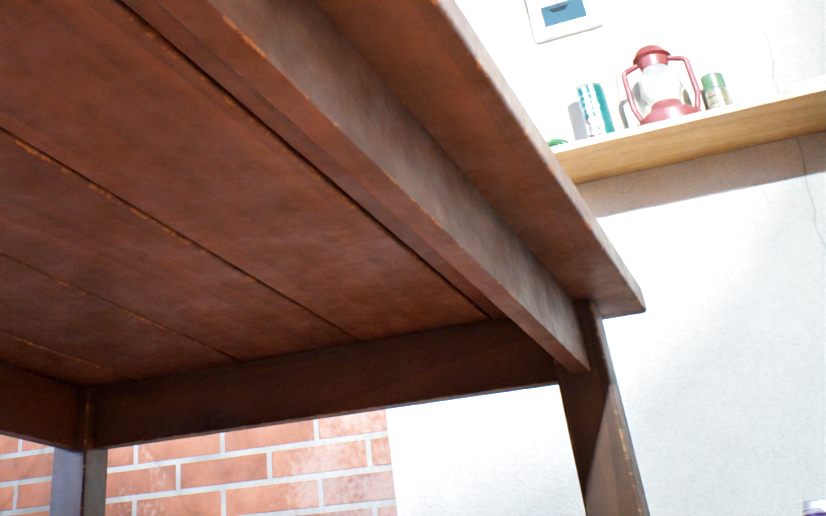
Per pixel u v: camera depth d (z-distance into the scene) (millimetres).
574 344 1084
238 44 507
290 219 931
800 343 2024
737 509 1934
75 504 1355
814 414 1952
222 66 690
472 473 2199
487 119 771
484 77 716
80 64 681
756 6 2427
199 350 1304
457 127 781
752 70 2352
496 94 739
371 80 684
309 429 2429
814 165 2182
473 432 2242
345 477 2328
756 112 2117
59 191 859
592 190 2391
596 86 2379
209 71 695
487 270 821
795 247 2118
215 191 870
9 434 1308
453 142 804
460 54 687
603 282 1121
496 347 1209
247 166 829
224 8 489
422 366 1241
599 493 1061
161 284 1076
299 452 2411
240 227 944
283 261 1027
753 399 2014
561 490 2098
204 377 1380
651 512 2000
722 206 2230
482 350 1215
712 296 2147
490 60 741
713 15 2468
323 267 1047
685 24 2491
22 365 1338
